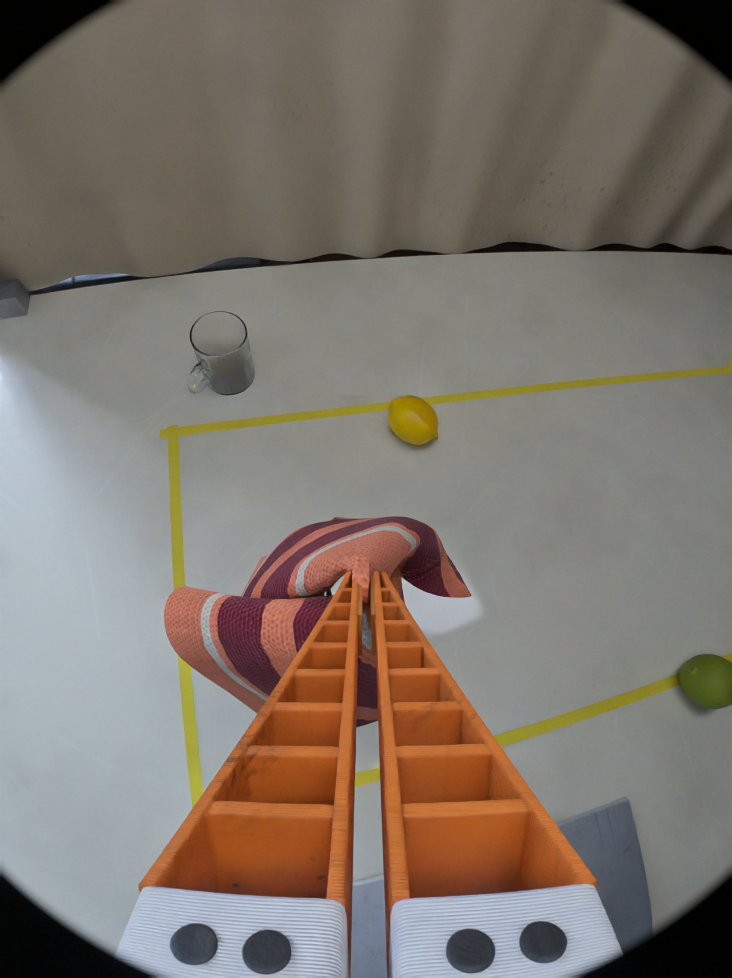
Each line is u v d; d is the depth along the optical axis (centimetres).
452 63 46.5
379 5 39.3
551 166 62.0
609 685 49.0
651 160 61.8
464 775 6.3
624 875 40.6
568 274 73.0
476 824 5.2
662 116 53.9
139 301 62.6
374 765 44.0
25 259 57.2
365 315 65.3
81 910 35.6
